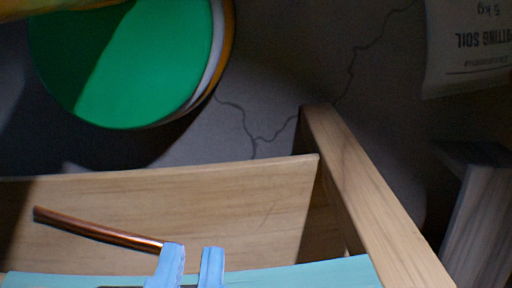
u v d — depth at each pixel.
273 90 0.836
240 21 0.781
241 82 0.820
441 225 1.030
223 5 0.678
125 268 0.648
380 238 0.398
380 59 0.850
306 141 0.799
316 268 0.350
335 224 0.677
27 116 0.764
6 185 0.562
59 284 0.312
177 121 0.825
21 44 0.714
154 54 0.599
